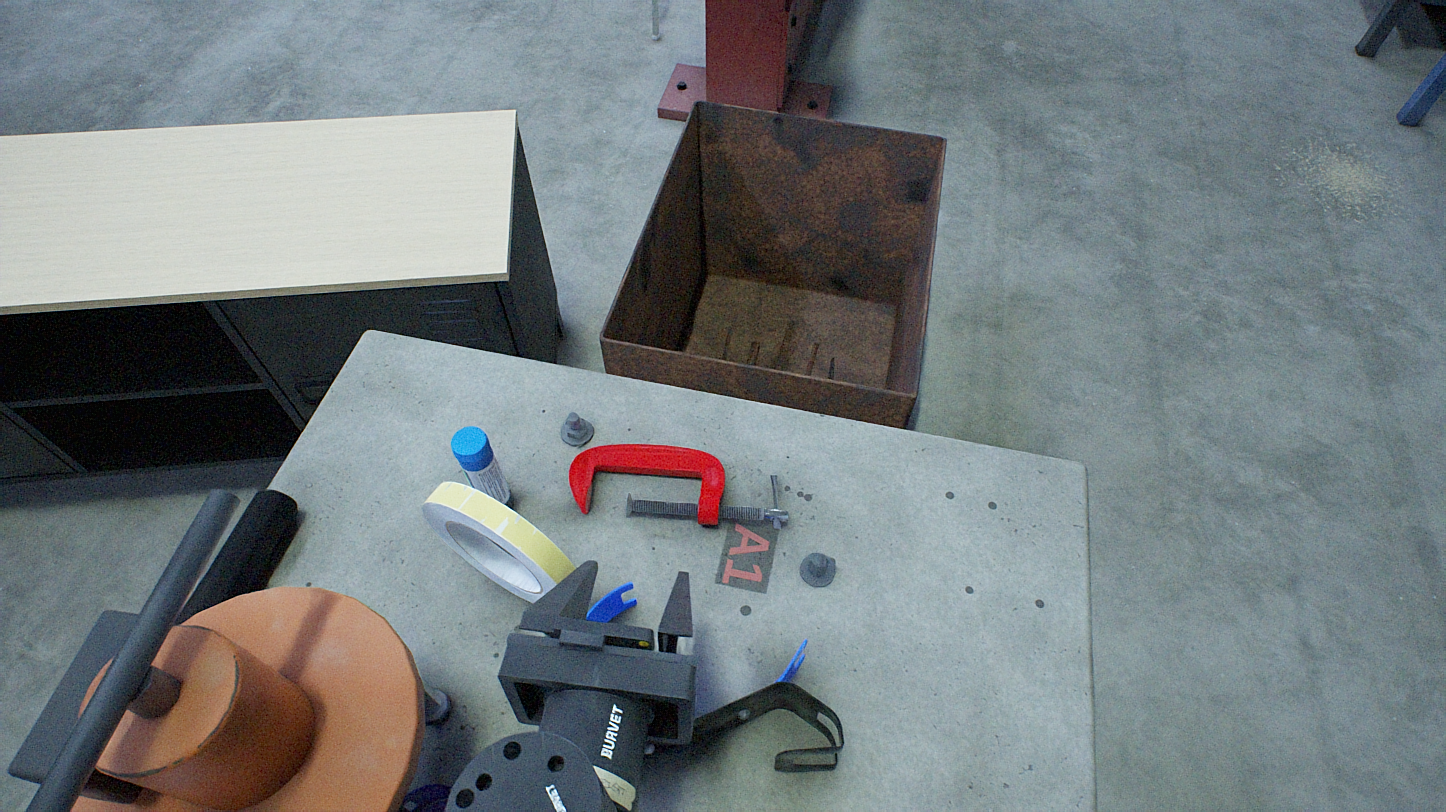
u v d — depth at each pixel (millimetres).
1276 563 1406
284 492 655
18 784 1174
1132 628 1336
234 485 1453
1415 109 2064
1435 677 1300
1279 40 2312
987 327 1693
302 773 431
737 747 552
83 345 1230
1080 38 2299
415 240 1096
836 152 1437
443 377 722
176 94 2080
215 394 1420
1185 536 1431
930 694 575
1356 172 1994
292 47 2205
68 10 2284
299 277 1055
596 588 614
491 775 321
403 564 622
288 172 1168
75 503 1427
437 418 697
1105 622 1341
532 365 731
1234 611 1355
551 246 1801
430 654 584
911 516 653
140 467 1336
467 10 2321
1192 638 1328
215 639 384
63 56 2163
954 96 2137
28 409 1215
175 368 1209
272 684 408
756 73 1936
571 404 708
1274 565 1403
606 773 389
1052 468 681
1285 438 1551
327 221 1113
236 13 2291
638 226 1842
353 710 450
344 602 484
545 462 675
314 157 1187
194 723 363
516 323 1152
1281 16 2383
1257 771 1216
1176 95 2157
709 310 1697
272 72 2140
